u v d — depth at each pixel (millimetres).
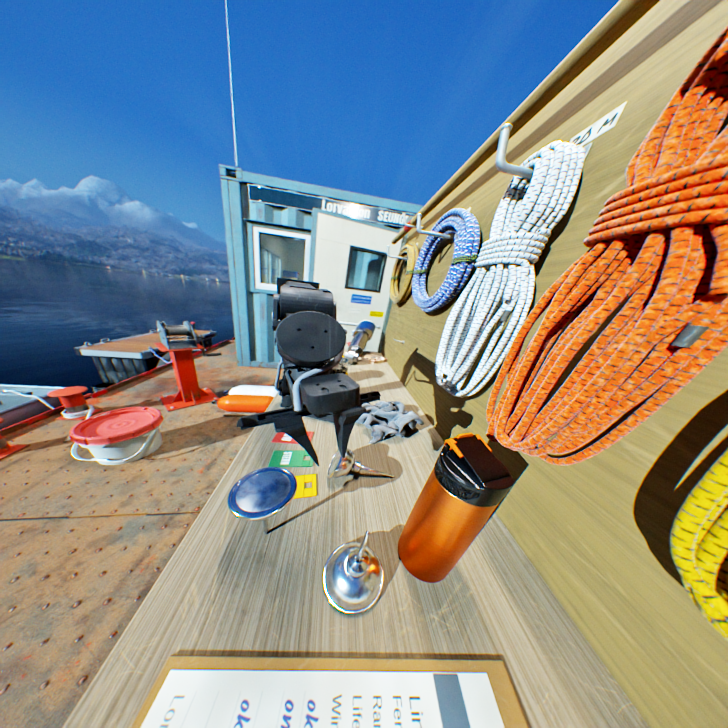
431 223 844
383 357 1353
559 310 237
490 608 260
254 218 2051
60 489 984
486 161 538
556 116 360
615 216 196
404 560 288
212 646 210
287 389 592
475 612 255
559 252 327
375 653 217
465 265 508
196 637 214
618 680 215
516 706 195
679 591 187
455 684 202
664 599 194
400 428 538
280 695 187
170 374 2261
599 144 291
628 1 230
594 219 286
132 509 936
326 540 312
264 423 245
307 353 193
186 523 907
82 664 559
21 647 573
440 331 666
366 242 2007
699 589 138
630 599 214
